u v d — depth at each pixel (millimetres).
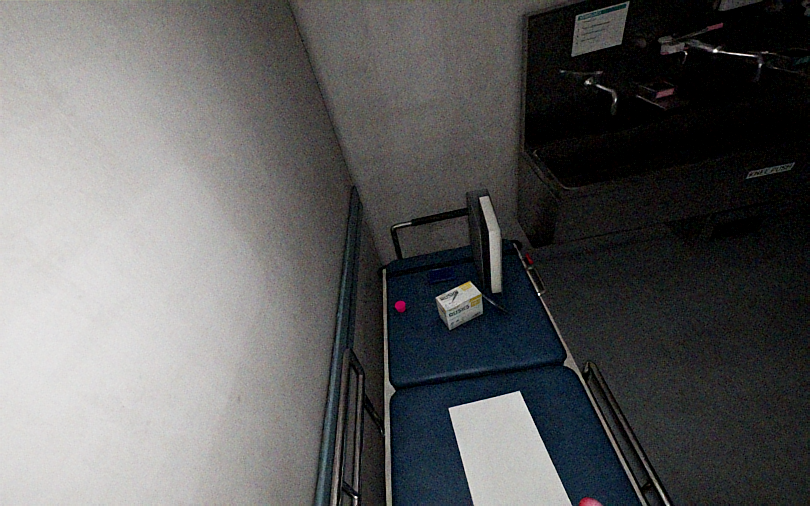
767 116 1656
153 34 547
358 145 1776
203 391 503
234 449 544
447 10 1404
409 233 2182
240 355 606
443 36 1465
